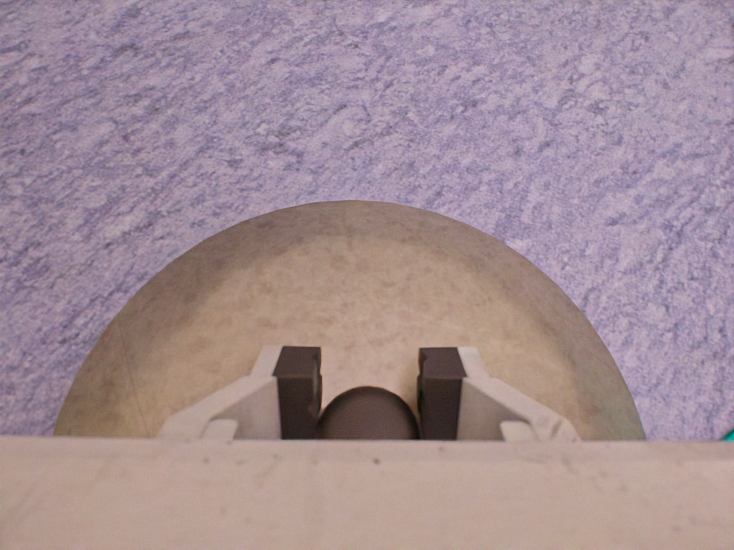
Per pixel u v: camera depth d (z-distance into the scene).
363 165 0.194
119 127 0.191
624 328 0.174
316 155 0.194
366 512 0.057
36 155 0.181
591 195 0.198
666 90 0.231
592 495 0.060
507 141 0.207
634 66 0.236
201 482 0.061
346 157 0.195
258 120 0.199
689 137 0.219
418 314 0.139
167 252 0.169
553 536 0.054
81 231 0.170
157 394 0.126
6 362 0.148
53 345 0.152
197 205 0.179
